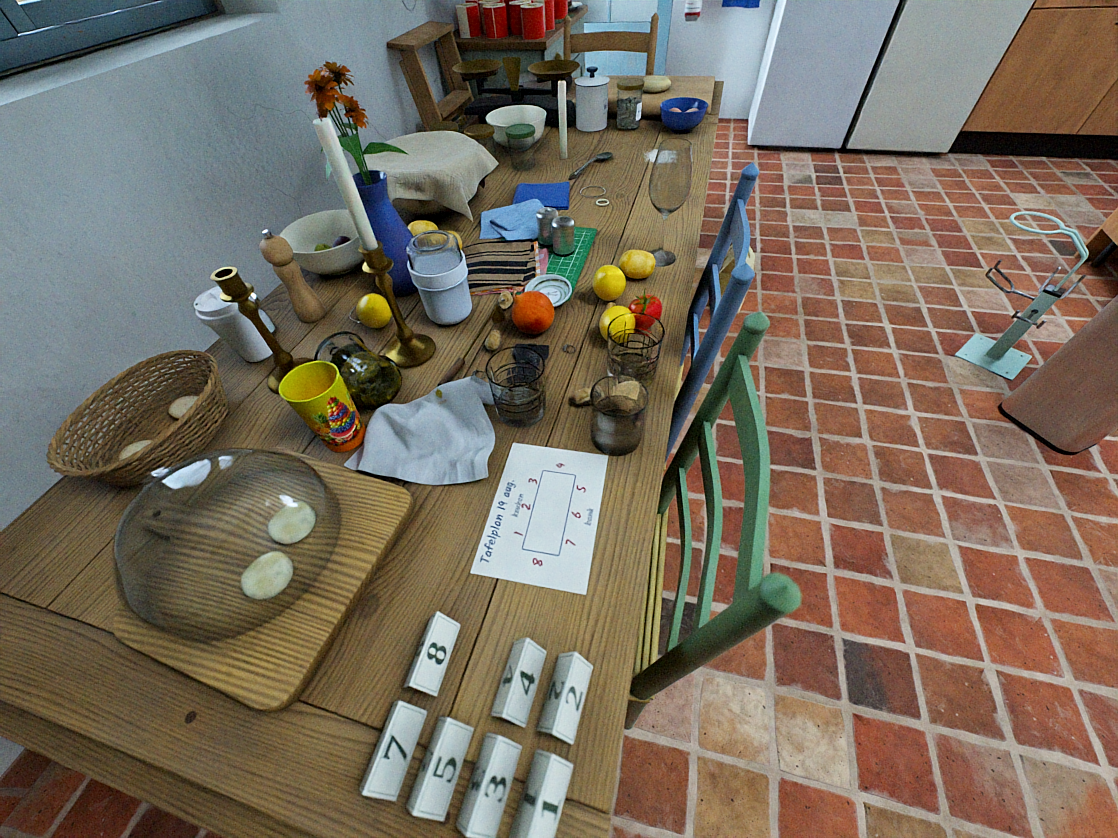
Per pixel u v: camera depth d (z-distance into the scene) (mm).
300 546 584
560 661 492
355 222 645
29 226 908
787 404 1708
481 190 1273
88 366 1042
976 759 1021
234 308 760
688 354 1914
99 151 994
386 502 619
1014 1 2377
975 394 1690
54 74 986
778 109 2976
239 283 666
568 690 454
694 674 1157
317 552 577
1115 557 1287
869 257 2292
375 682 497
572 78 1816
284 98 1394
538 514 616
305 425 744
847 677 1135
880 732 1061
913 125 2855
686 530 733
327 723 475
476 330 877
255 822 453
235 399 791
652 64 1834
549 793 408
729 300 663
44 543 630
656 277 958
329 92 689
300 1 1388
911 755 1031
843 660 1160
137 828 1023
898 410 1664
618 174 1292
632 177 1274
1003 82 2656
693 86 1699
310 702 488
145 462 640
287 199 1468
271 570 549
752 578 412
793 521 1407
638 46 1819
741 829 967
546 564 571
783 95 2915
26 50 1007
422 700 483
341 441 684
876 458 1536
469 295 872
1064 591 1236
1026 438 1556
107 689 507
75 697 504
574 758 445
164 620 533
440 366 817
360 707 482
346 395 654
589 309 900
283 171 1436
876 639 1187
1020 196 2596
